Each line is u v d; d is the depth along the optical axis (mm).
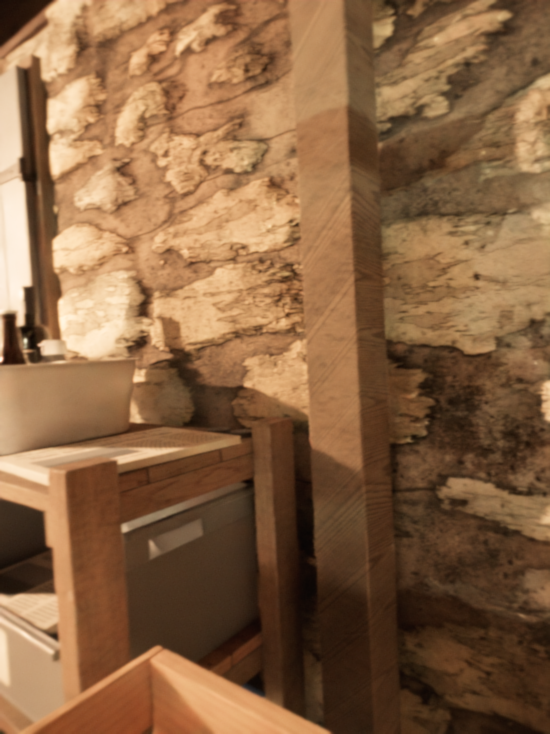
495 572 700
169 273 1074
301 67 697
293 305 873
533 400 654
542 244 633
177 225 1025
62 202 1323
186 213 1018
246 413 956
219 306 974
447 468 736
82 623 525
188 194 1025
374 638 697
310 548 900
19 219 1351
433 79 690
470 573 725
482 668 712
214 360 1018
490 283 670
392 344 771
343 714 725
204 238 984
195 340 1029
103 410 894
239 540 824
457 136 697
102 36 1135
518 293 653
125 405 934
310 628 881
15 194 1355
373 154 713
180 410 1055
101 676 541
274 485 787
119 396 919
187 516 723
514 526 672
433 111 706
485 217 670
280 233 874
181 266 1048
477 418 700
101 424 894
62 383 824
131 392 949
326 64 672
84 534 528
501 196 665
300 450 900
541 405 643
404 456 775
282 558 801
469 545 720
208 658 756
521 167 628
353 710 714
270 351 927
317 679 882
